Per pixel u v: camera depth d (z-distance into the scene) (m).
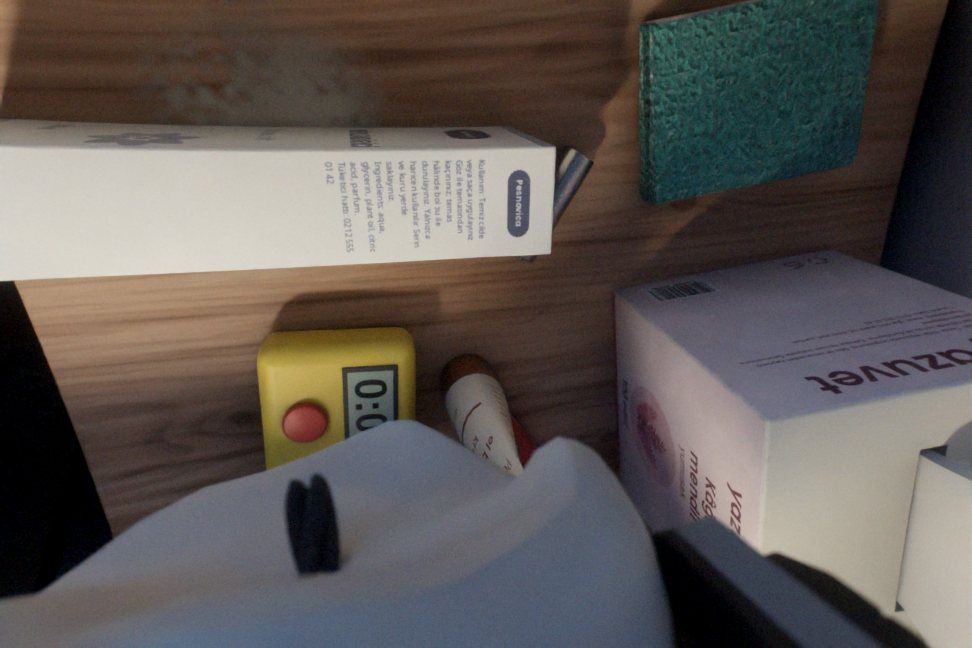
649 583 0.056
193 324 0.257
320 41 0.229
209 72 0.225
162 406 0.268
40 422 0.877
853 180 0.300
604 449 0.330
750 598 0.057
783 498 0.202
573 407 0.315
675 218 0.287
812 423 0.192
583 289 0.291
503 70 0.246
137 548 0.080
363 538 0.074
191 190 0.181
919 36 0.280
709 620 0.062
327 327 0.270
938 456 0.206
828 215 0.304
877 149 0.296
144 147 0.176
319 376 0.249
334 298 0.266
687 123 0.254
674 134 0.254
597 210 0.277
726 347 0.231
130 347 0.255
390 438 0.096
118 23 0.215
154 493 0.282
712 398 0.218
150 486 0.280
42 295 0.242
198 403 0.271
